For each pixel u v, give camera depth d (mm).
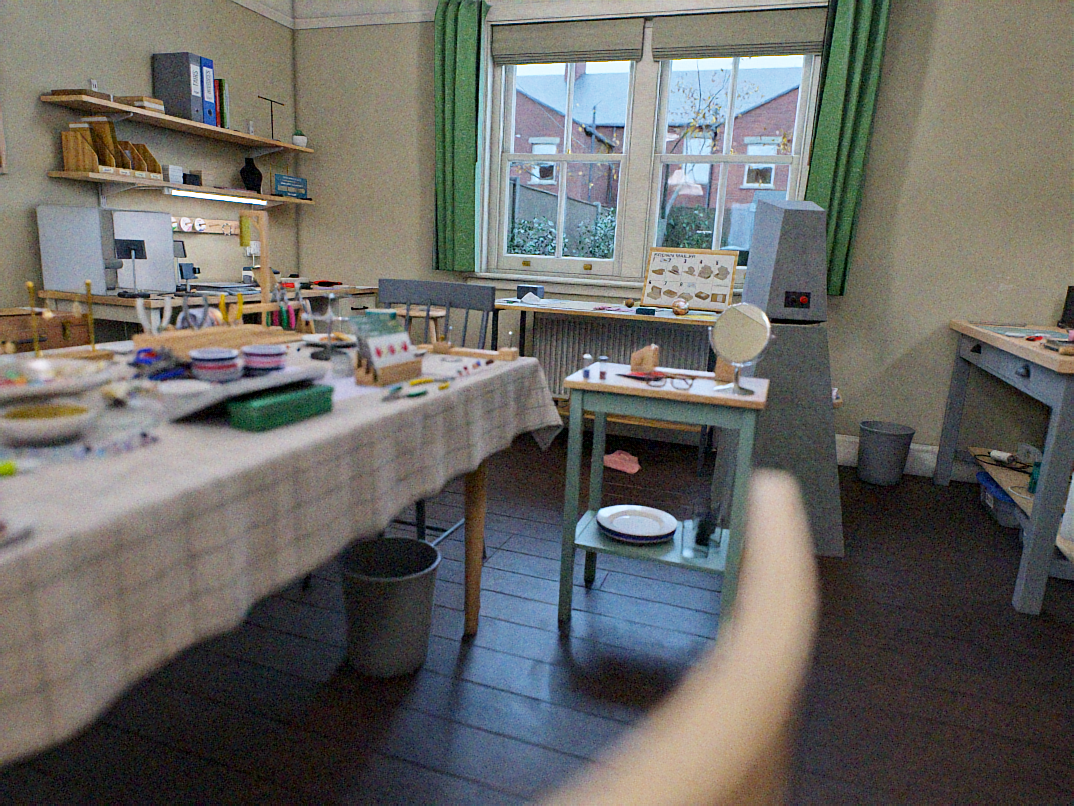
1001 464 3045
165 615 767
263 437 985
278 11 4174
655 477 3340
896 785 1431
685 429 3436
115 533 692
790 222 2564
